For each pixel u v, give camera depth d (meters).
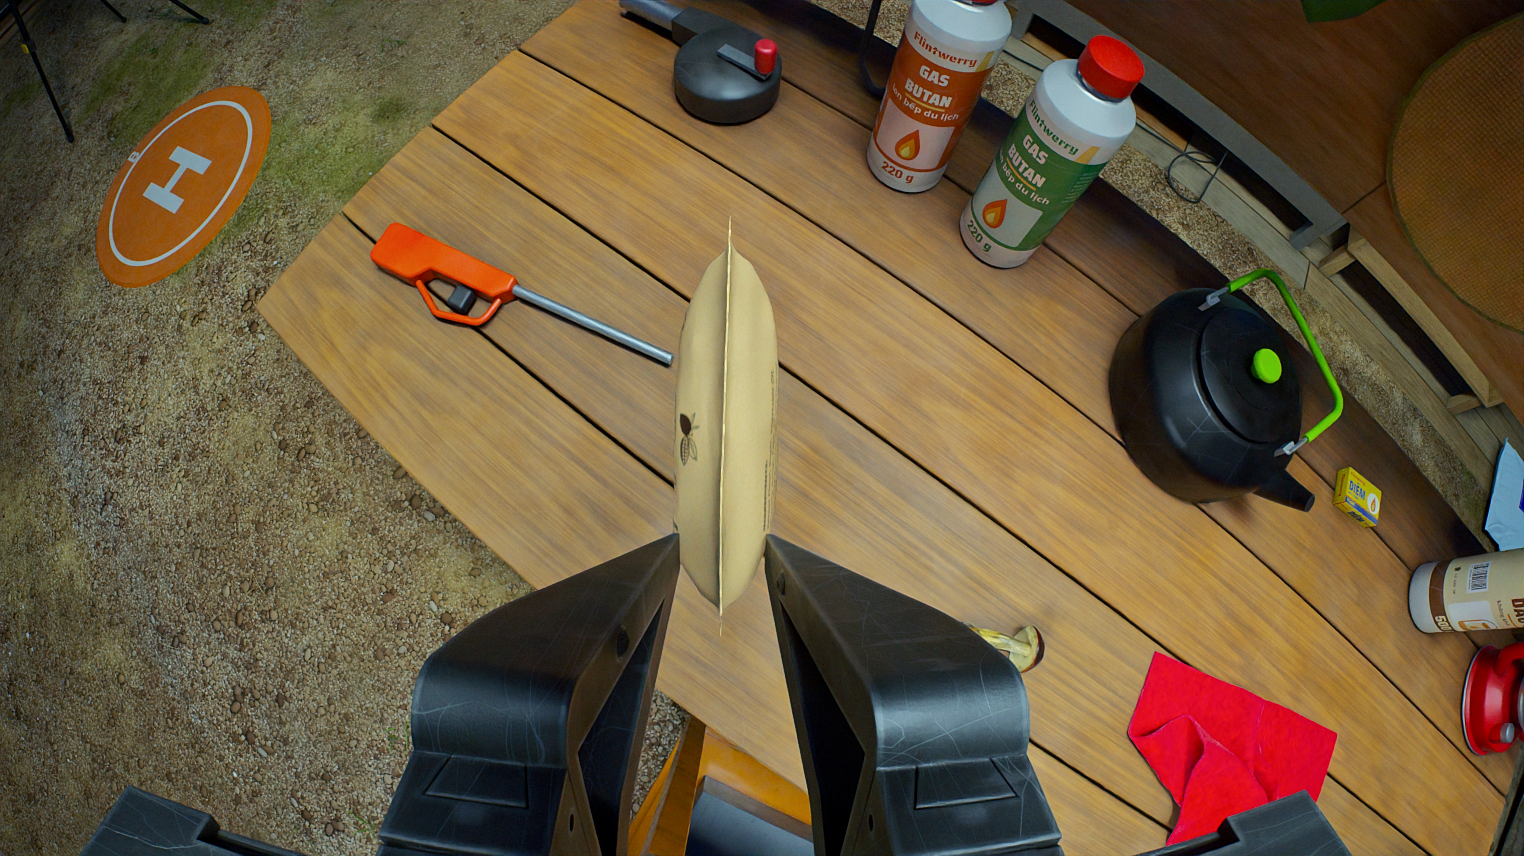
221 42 1.621
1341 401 0.407
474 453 0.450
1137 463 0.479
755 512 0.136
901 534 0.453
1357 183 0.353
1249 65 0.354
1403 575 0.465
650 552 0.123
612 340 0.481
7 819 0.864
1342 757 0.411
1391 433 1.452
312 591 1.171
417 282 0.472
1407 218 0.303
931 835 0.058
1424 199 0.284
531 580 0.427
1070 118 0.350
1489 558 0.372
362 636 1.156
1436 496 0.492
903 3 1.748
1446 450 1.456
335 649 1.142
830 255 0.513
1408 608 0.455
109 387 1.252
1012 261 0.506
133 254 1.363
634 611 0.097
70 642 1.050
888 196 0.534
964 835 0.058
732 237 0.512
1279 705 0.423
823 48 0.582
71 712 0.998
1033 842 0.056
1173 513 0.469
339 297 0.478
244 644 1.120
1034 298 0.515
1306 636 0.443
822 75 0.571
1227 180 1.656
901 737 0.066
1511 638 0.448
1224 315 0.426
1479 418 1.510
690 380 0.136
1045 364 0.498
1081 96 0.342
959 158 0.552
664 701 1.171
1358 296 1.586
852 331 0.495
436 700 0.063
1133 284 0.527
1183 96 1.507
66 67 1.608
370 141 1.499
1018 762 0.066
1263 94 0.363
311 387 1.298
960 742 0.066
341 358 0.463
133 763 0.993
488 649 0.072
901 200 0.534
